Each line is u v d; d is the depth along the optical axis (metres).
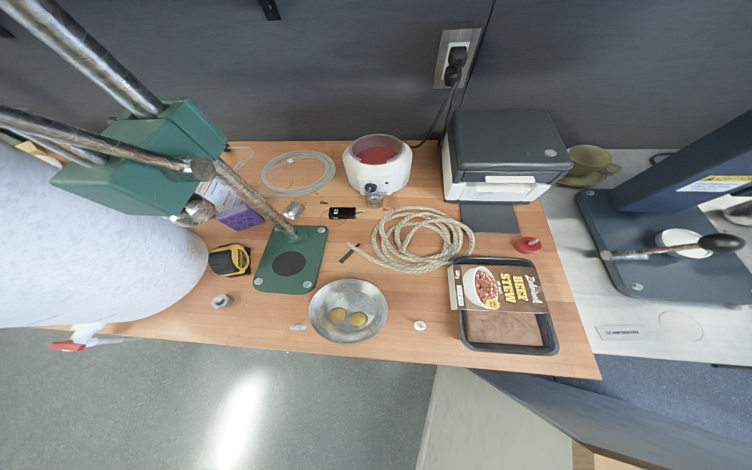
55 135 0.108
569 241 0.494
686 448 0.418
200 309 0.433
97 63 0.147
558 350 0.325
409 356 0.369
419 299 0.415
